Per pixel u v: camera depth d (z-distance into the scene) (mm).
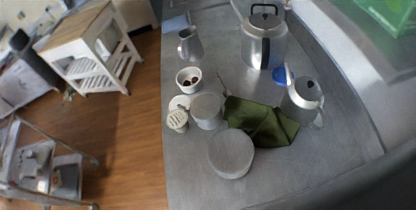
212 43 756
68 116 1966
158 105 1774
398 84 261
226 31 810
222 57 702
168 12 982
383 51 121
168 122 528
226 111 572
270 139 487
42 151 1024
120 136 1668
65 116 1980
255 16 555
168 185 488
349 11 158
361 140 417
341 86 476
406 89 239
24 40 1604
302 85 443
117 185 1416
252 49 577
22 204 1398
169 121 529
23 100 2152
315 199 61
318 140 476
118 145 1620
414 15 97
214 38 772
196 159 515
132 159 1524
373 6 140
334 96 527
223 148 430
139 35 2529
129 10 2186
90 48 1272
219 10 924
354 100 425
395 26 120
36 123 2068
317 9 490
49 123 1991
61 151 1706
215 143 439
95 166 1469
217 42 755
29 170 991
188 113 598
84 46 1234
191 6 972
